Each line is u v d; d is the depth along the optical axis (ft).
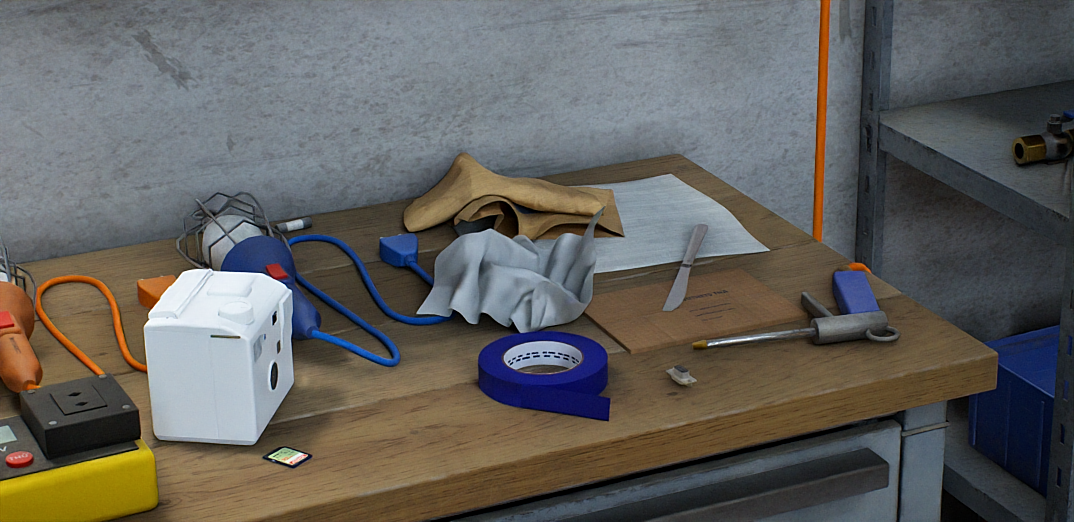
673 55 7.533
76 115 6.701
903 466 6.128
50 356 6.097
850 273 6.380
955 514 8.850
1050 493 7.233
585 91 7.434
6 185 6.684
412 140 7.220
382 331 6.220
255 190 7.042
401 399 5.788
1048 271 8.608
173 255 6.816
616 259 6.708
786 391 5.790
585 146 7.510
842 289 6.270
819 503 5.886
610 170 7.502
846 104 7.915
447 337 6.171
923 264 8.327
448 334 6.191
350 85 7.056
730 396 5.767
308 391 5.846
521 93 7.332
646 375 5.903
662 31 7.481
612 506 5.733
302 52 6.946
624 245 6.819
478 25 7.176
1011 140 7.626
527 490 5.489
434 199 6.973
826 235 8.082
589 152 7.525
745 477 5.879
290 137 7.030
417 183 7.283
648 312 6.281
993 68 8.143
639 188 7.316
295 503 5.245
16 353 5.709
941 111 7.953
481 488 5.427
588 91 7.439
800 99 7.822
